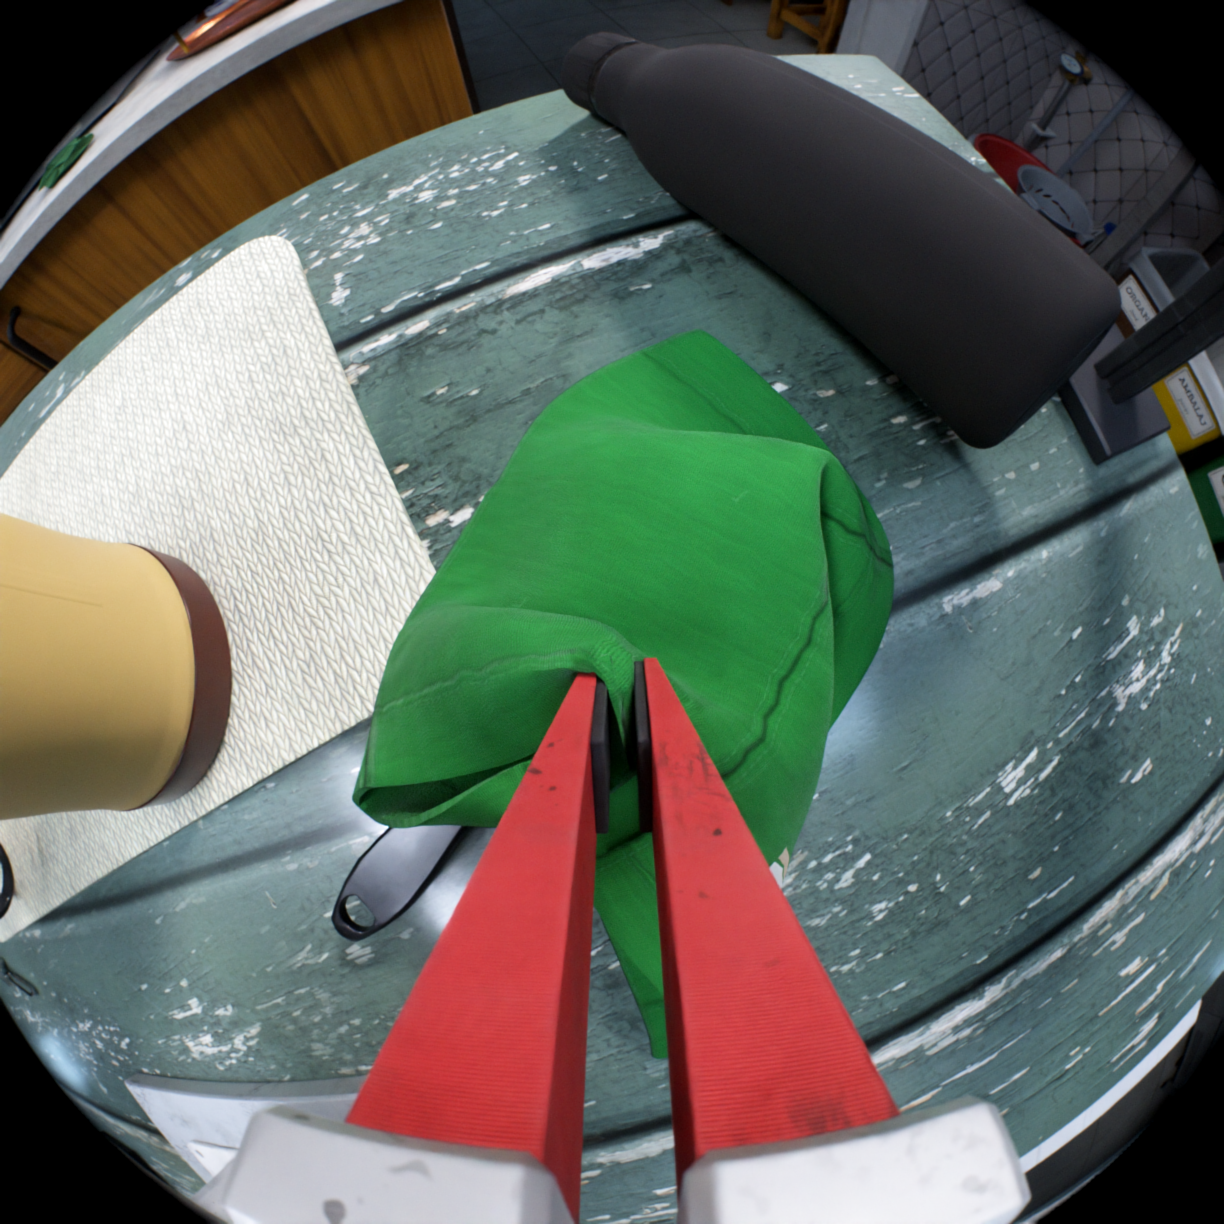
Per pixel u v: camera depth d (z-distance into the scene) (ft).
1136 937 0.538
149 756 0.476
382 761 0.461
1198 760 0.567
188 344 0.665
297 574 0.614
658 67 0.492
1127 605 0.599
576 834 0.188
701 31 4.197
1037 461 0.626
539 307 0.664
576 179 0.692
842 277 0.472
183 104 0.694
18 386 1.123
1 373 1.009
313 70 0.867
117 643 0.428
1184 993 0.509
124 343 0.675
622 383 0.630
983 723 0.588
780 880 0.502
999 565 0.610
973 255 0.371
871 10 2.449
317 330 0.656
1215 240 2.003
